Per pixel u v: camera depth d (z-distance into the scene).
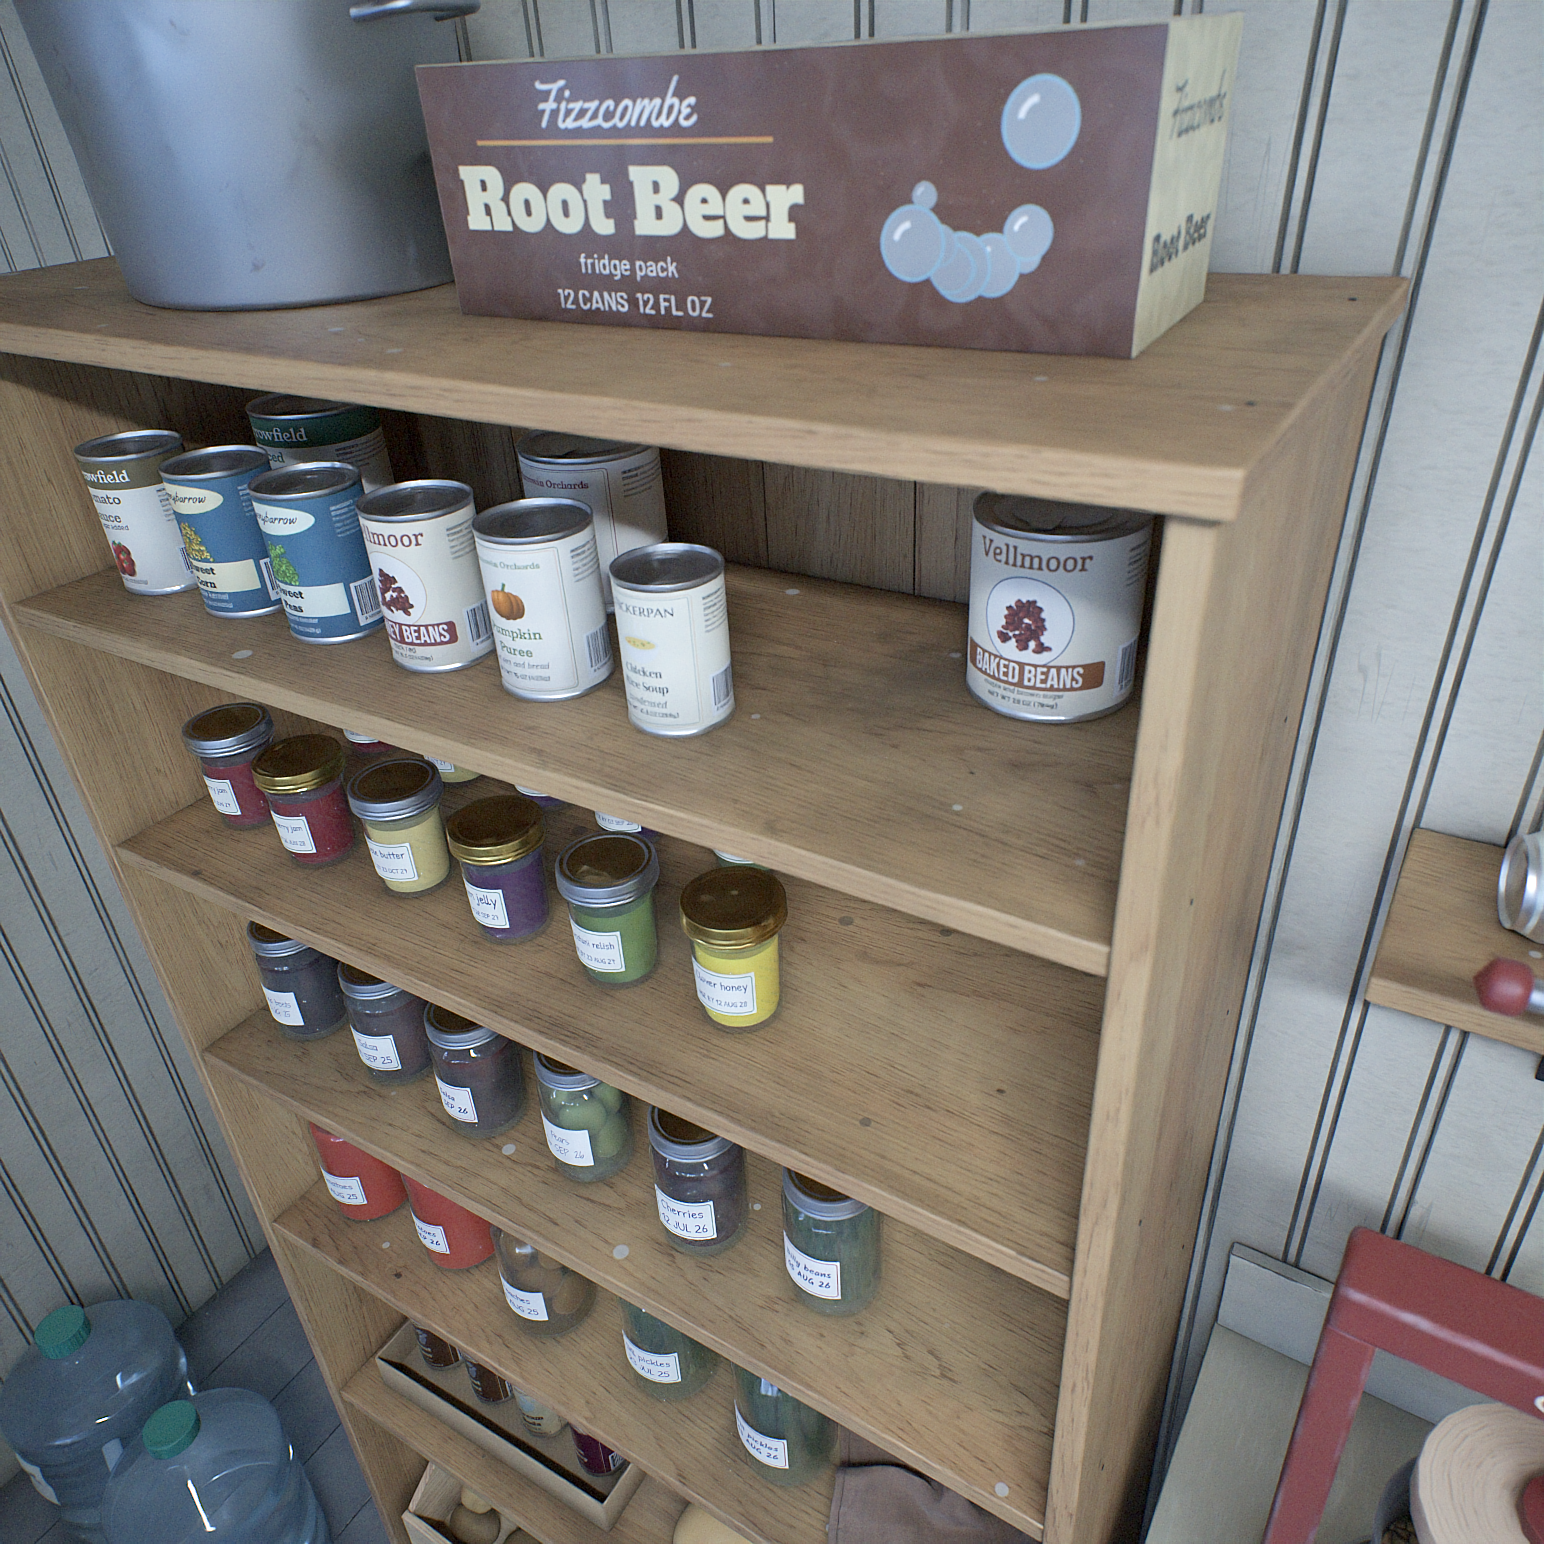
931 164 0.536
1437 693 0.755
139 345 0.691
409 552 0.780
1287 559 0.578
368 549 0.797
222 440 1.098
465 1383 1.547
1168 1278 0.949
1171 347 0.548
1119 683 0.718
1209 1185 1.053
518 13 0.870
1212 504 0.409
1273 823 0.814
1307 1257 1.032
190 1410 1.616
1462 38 0.603
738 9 0.784
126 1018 1.931
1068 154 0.506
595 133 0.611
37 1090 1.835
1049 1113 0.772
